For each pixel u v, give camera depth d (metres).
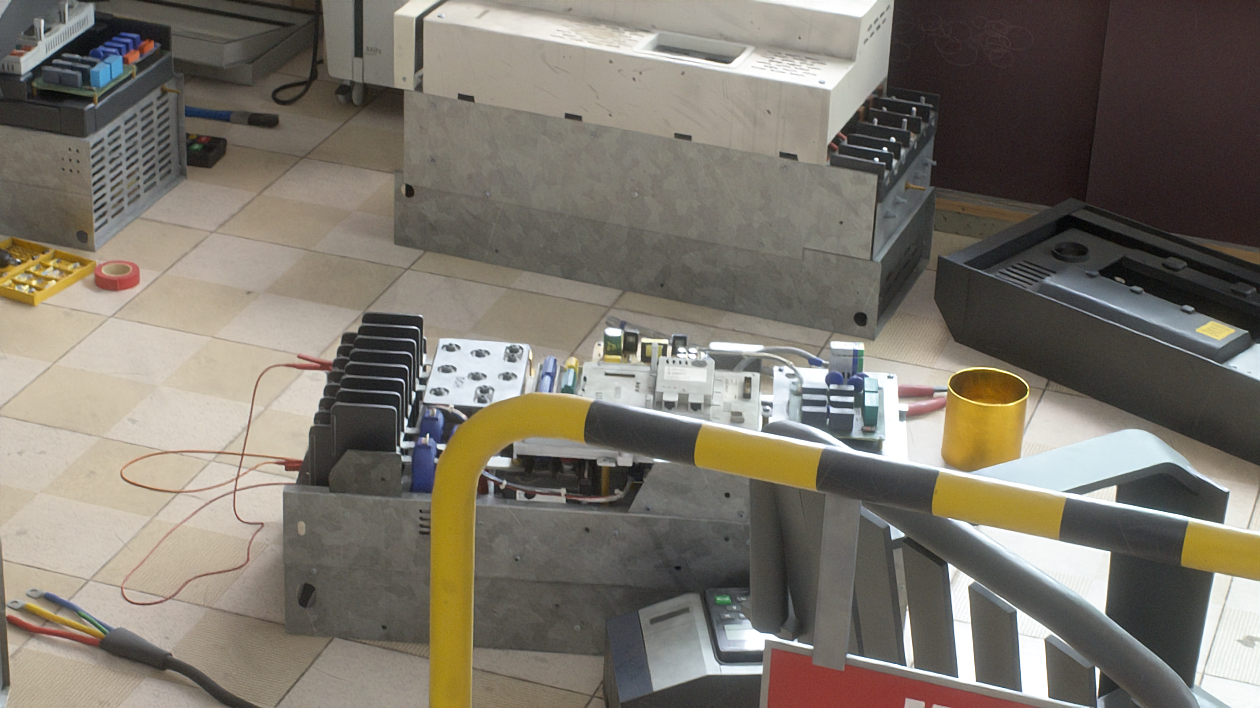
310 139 4.390
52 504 3.355
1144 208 4.050
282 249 4.023
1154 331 3.670
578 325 3.843
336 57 4.441
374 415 3.017
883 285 3.877
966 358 3.800
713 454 1.611
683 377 3.087
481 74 3.883
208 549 3.277
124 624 3.127
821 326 3.858
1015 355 3.779
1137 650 1.652
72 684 3.017
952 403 3.502
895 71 4.112
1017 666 1.737
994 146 4.110
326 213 4.141
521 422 1.646
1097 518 1.549
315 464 3.049
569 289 3.943
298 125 4.439
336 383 3.115
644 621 2.981
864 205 3.756
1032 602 1.679
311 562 3.071
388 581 3.081
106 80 3.959
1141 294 3.749
